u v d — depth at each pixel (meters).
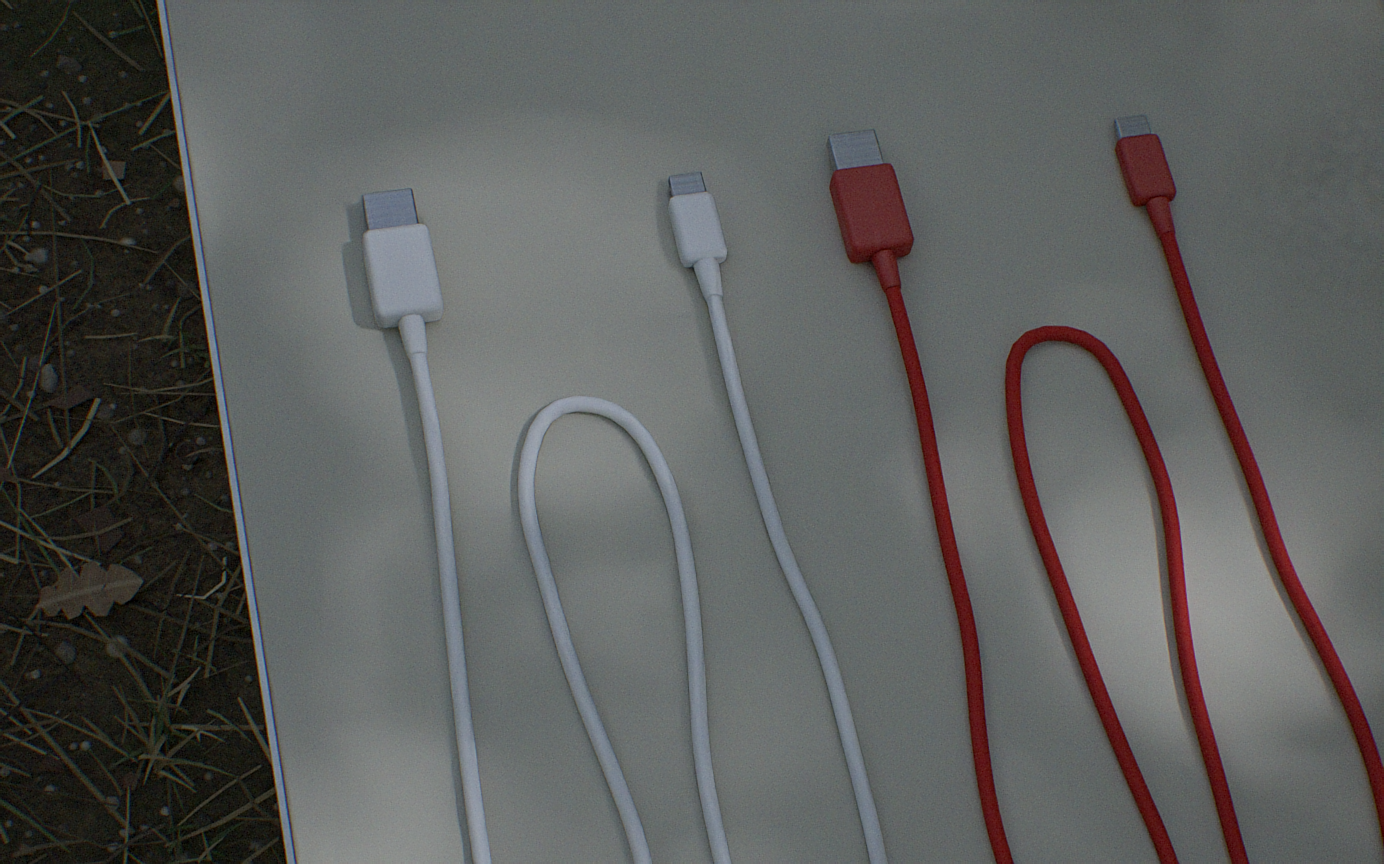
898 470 0.627
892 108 0.670
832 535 0.617
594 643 0.599
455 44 0.664
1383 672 0.618
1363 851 0.598
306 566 0.600
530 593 0.603
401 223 0.633
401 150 0.649
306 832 0.573
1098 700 0.604
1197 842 0.595
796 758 0.593
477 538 0.607
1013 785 0.596
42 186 1.422
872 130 0.659
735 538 0.614
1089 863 0.590
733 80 0.668
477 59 0.663
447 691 0.591
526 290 0.636
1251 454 0.635
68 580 1.328
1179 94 0.682
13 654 1.314
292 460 0.610
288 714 0.584
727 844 0.583
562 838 0.579
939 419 0.634
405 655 0.593
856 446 0.628
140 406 1.378
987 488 0.627
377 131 0.650
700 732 0.589
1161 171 0.664
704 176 0.655
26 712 1.299
